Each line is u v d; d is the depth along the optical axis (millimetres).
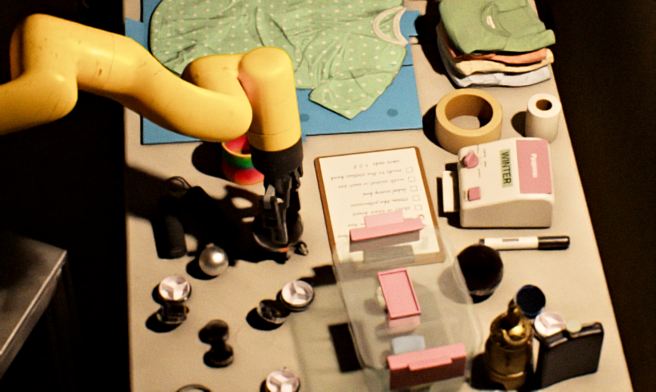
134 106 2378
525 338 2406
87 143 3825
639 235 3159
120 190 3727
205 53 2938
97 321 3472
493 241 2639
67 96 2276
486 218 2658
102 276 3556
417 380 2368
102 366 3392
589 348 2436
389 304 2422
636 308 3212
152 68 2364
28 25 2316
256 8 3019
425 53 2956
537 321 2543
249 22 2993
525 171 2663
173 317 2511
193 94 2363
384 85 2889
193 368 2485
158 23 2989
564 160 2781
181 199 2718
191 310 2561
